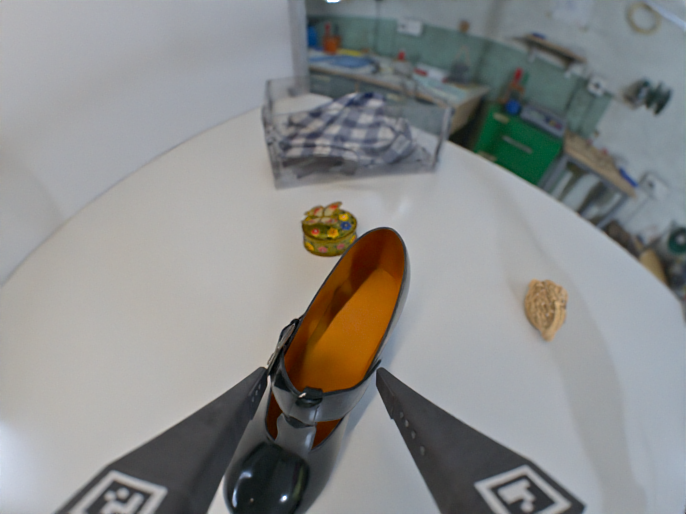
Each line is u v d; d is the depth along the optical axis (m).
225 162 0.398
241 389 0.099
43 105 0.184
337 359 0.181
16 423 0.108
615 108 0.769
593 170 0.825
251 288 0.254
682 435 0.111
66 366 0.173
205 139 0.457
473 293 0.257
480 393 0.194
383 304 0.193
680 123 0.508
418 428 0.075
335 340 0.186
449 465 0.053
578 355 0.208
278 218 0.316
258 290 0.253
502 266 0.280
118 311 0.224
